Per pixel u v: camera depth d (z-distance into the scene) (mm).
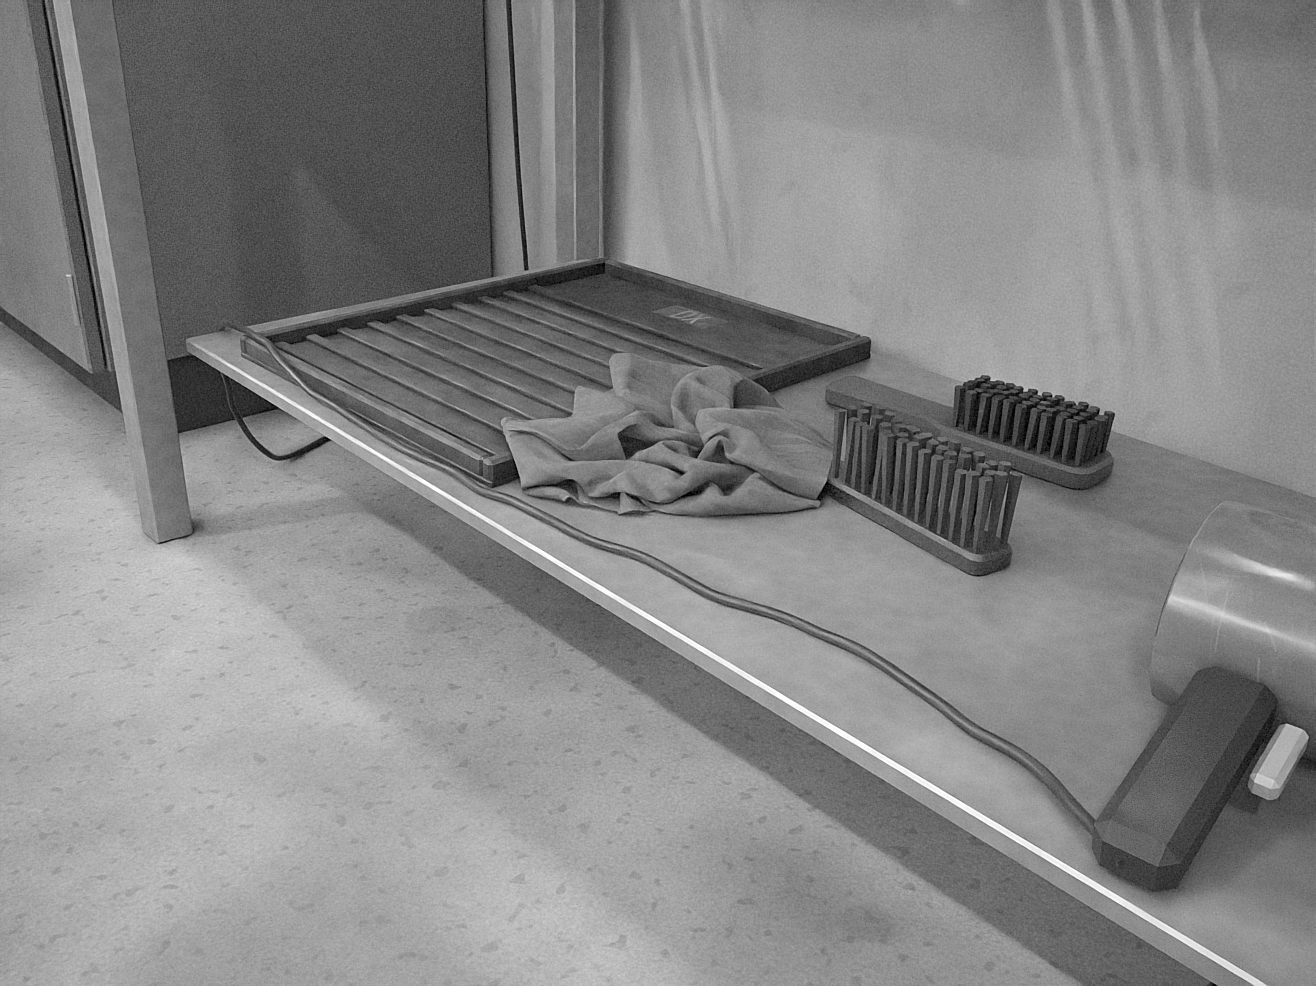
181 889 870
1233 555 652
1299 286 994
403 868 893
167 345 1540
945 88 1187
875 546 888
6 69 1418
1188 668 661
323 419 1081
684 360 1218
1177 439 1106
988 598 825
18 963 807
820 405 1135
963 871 902
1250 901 577
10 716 1047
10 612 1196
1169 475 1010
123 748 1011
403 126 1653
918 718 701
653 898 871
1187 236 1051
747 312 1345
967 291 1230
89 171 1172
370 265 1689
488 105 1738
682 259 1526
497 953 823
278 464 1518
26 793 958
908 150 1237
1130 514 944
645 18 1462
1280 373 1024
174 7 1414
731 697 1093
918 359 1297
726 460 969
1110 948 838
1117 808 581
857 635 780
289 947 824
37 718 1045
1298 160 969
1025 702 718
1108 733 692
